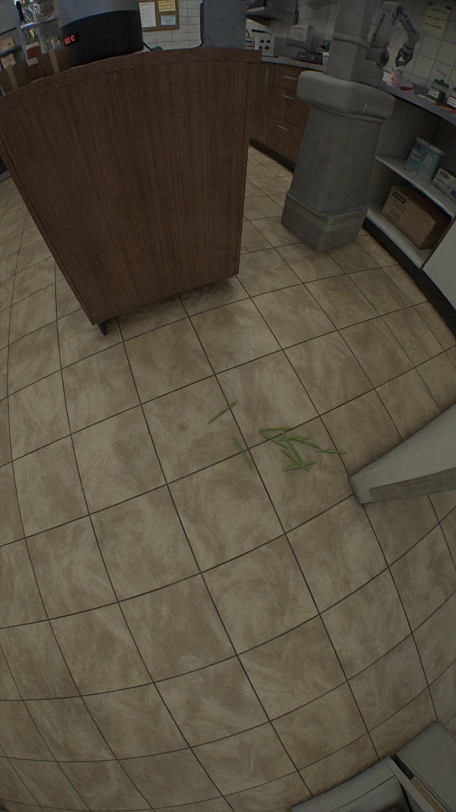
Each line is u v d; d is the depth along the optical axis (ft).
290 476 2.818
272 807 1.245
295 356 3.353
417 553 2.451
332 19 2.288
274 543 2.570
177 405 3.103
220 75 1.184
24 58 6.268
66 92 0.939
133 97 1.176
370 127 2.255
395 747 1.469
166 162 1.794
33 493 2.699
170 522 2.644
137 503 2.706
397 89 1.925
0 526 2.527
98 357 3.345
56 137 1.205
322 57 2.678
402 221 3.925
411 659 1.968
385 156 3.335
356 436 2.975
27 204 1.549
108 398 3.133
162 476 2.814
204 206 2.369
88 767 1.434
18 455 2.856
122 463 2.857
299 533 2.601
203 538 2.590
